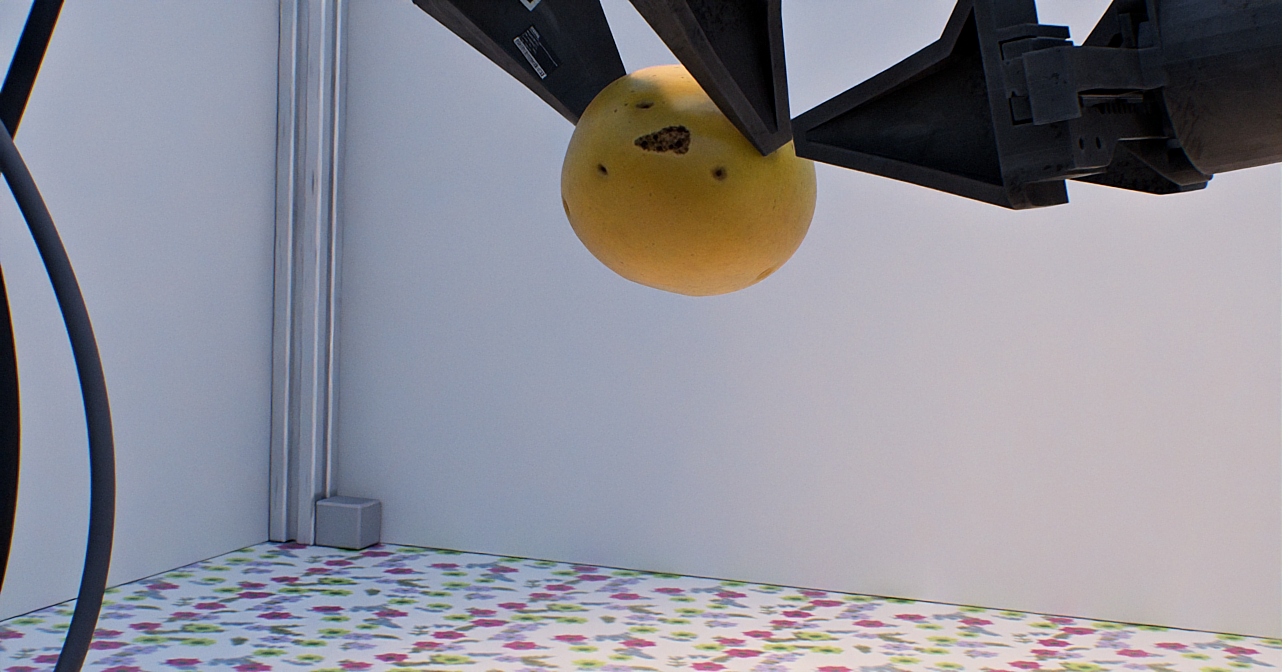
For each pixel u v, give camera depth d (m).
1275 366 1.227
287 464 1.410
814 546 1.324
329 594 1.271
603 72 0.737
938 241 1.287
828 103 0.632
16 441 0.444
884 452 1.306
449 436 1.402
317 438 1.403
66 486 1.224
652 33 1.338
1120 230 1.251
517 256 1.378
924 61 0.603
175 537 1.322
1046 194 0.586
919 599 1.304
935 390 1.293
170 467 1.313
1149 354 1.250
